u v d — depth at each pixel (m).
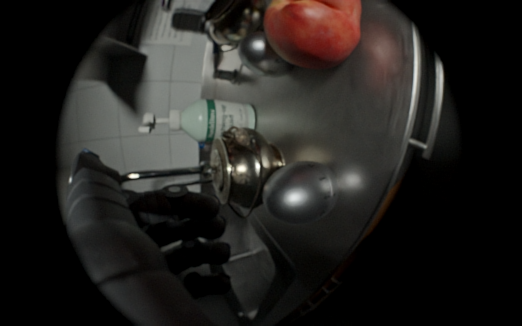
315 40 0.076
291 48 0.090
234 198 0.179
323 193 0.110
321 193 0.110
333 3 0.058
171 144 0.526
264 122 0.246
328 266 0.146
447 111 0.356
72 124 0.265
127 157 0.447
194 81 0.479
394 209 0.680
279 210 0.110
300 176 0.113
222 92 0.441
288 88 0.188
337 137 0.135
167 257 0.090
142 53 0.319
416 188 0.564
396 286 0.548
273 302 0.255
